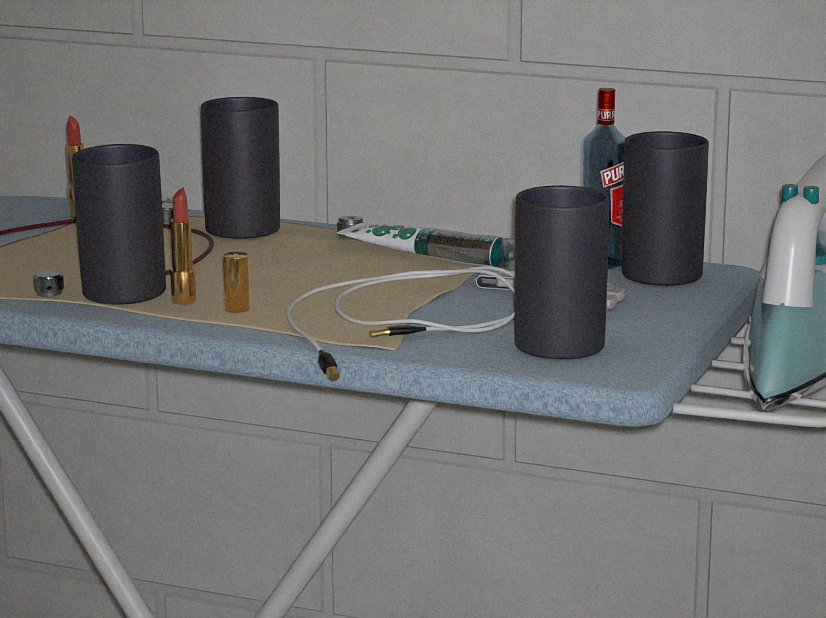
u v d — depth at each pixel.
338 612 2.222
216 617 2.283
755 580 2.030
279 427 2.186
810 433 1.968
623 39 1.930
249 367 1.611
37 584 2.363
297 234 1.912
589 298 1.555
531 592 2.128
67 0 2.140
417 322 1.621
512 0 1.963
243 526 2.237
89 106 2.165
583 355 1.567
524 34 1.965
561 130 1.977
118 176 1.664
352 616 2.217
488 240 1.793
